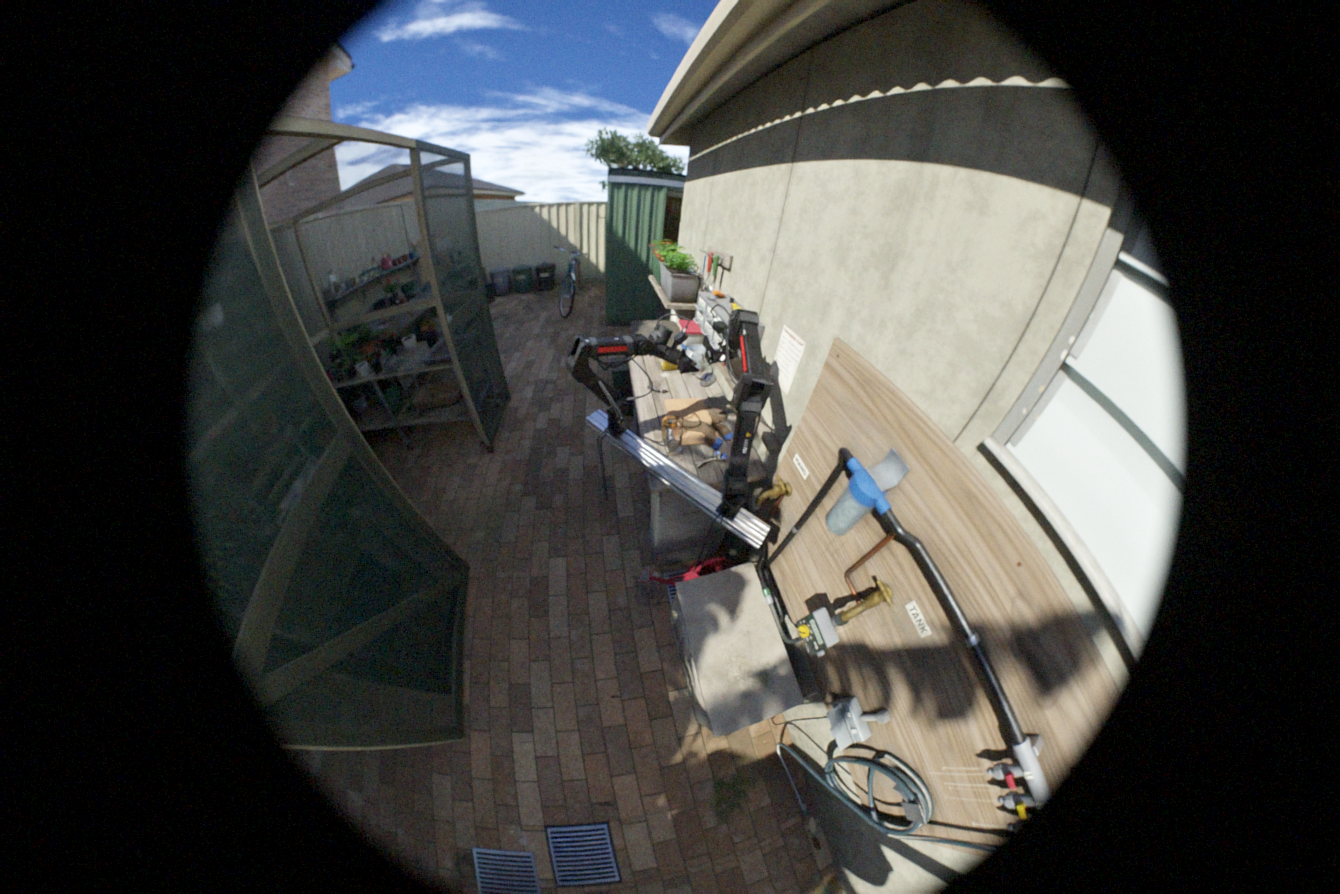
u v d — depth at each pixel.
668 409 1.338
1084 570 0.135
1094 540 0.142
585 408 2.530
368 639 0.440
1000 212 0.229
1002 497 0.306
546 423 2.313
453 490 1.658
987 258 0.282
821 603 0.796
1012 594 0.249
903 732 0.382
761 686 0.756
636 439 1.117
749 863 0.426
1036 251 0.192
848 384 0.683
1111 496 0.125
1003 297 0.273
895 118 0.339
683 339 0.996
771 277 1.004
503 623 1.141
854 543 0.674
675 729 0.919
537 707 0.885
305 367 0.365
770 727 0.933
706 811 0.627
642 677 1.091
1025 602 0.221
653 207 3.014
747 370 0.728
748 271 1.170
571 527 1.656
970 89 0.161
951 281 0.367
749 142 0.941
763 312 1.099
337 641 0.322
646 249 3.353
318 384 0.419
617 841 0.489
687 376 1.594
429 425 2.067
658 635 1.263
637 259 3.427
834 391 0.740
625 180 2.685
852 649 0.631
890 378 0.563
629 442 1.098
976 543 0.339
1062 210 0.127
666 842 0.508
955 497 0.394
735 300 1.324
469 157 1.118
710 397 1.467
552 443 2.155
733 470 0.823
